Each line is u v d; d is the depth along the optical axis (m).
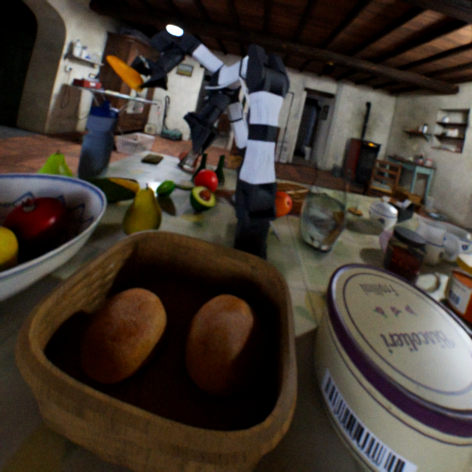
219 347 0.167
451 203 2.901
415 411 0.115
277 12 2.377
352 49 2.949
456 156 3.001
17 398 0.118
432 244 0.439
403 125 4.354
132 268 0.257
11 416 0.109
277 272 0.251
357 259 0.418
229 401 0.153
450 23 1.808
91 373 0.139
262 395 0.162
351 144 4.440
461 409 0.114
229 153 4.281
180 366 0.172
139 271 0.262
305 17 2.223
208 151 4.034
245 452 0.094
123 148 2.910
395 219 0.578
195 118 0.591
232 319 0.190
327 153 4.679
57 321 0.157
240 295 0.265
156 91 4.565
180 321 0.215
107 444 0.099
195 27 2.951
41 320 0.134
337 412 0.149
